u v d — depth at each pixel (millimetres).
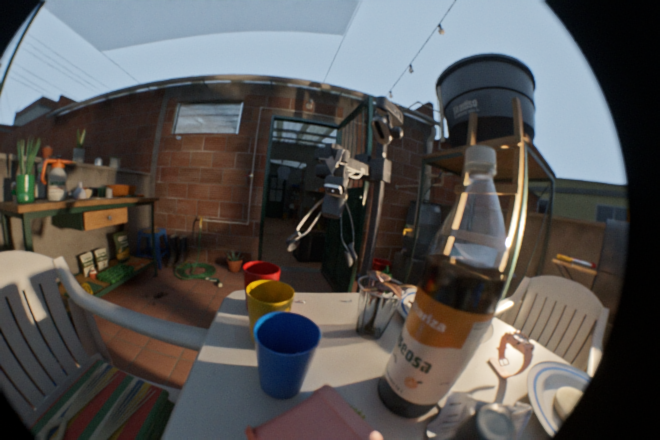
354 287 2043
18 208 271
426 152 2335
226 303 367
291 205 8373
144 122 1916
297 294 449
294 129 4272
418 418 118
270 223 6636
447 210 2045
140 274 1604
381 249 2500
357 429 81
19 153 268
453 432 69
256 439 78
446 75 968
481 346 207
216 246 2279
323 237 2833
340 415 96
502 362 149
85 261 961
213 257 2292
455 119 1048
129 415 160
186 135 2025
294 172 8809
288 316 214
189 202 2158
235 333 279
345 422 89
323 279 2226
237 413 136
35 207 368
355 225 1582
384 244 2499
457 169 1434
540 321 288
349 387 184
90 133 1783
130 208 1728
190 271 1960
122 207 1154
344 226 1822
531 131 580
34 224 538
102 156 1891
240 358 225
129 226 1733
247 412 140
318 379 200
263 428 88
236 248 2303
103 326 761
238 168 2160
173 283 1608
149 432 154
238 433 111
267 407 151
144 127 1929
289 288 286
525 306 378
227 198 2201
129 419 155
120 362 585
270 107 2075
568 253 471
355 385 187
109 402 164
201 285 1694
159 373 634
